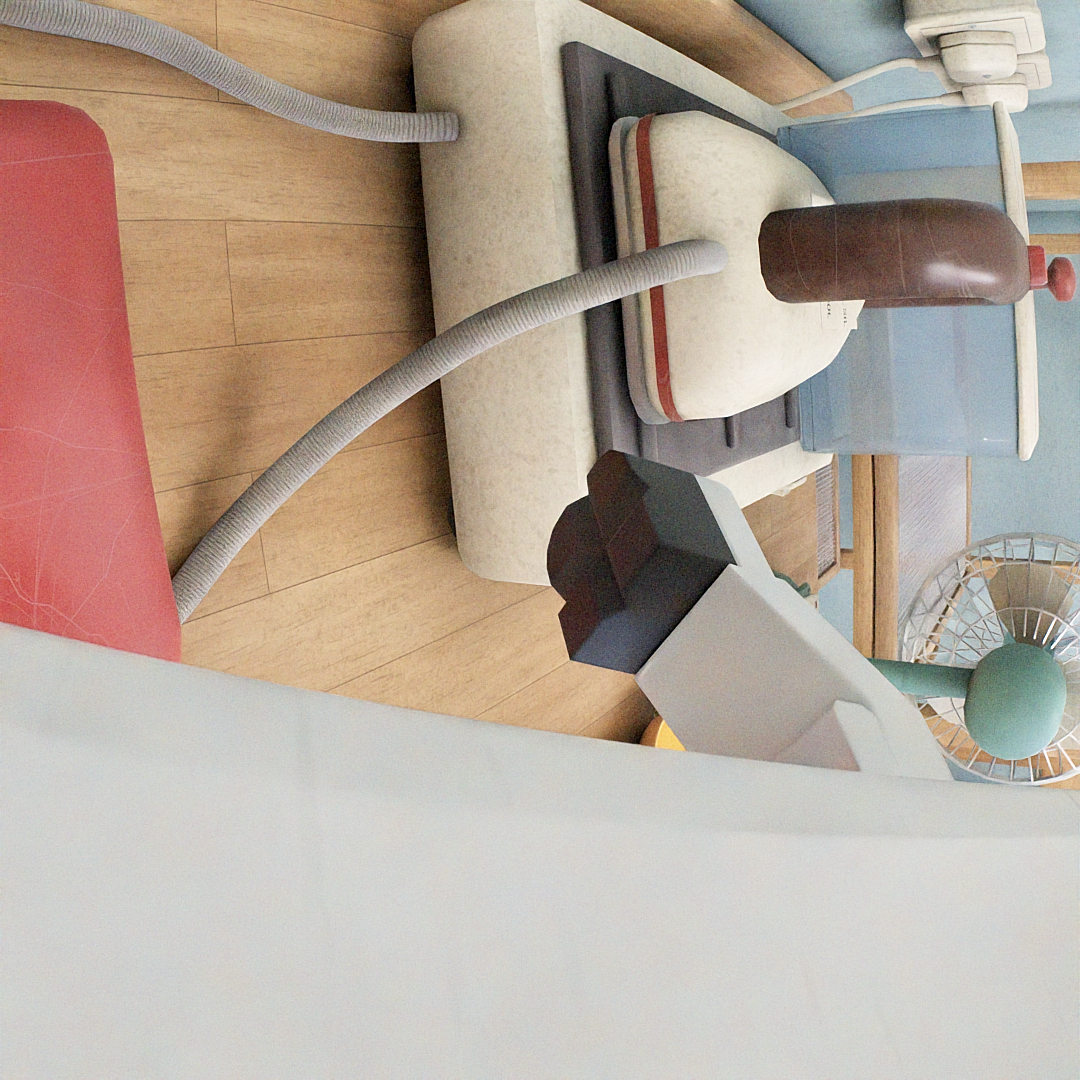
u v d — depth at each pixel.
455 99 0.295
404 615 0.342
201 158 0.250
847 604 1.739
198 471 0.261
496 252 0.301
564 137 0.286
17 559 0.142
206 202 0.254
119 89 0.222
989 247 0.240
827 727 0.073
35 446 0.143
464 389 0.323
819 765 0.072
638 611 0.088
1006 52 0.435
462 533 0.342
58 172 0.140
